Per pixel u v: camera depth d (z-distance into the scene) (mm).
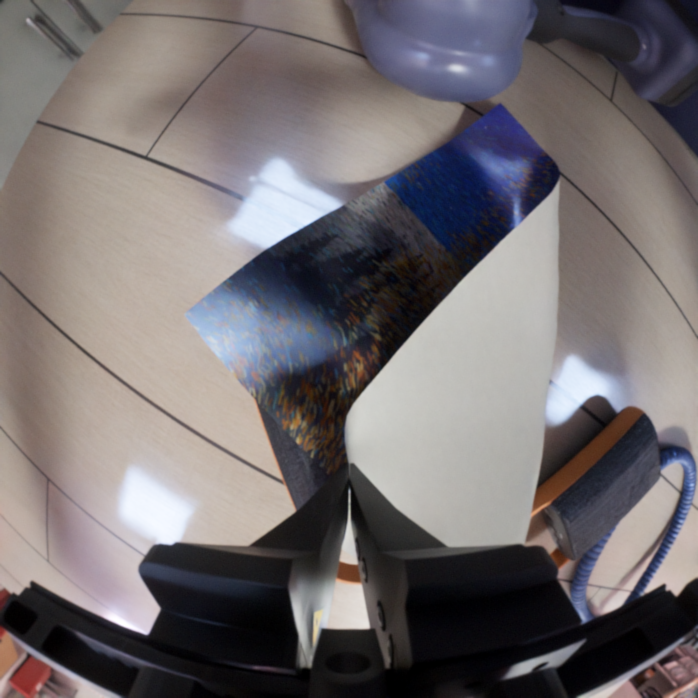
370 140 151
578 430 176
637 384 175
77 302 153
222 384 163
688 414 183
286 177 152
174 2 123
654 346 173
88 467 166
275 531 69
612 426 159
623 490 141
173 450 167
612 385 174
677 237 163
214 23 131
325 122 148
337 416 123
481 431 126
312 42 139
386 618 54
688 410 183
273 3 131
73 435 163
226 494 171
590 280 165
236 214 153
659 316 170
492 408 127
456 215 157
